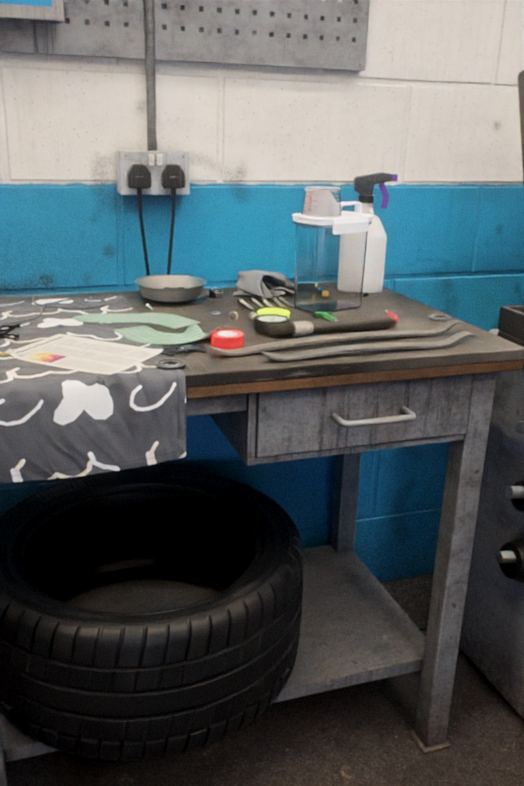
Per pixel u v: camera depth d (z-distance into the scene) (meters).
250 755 1.607
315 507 2.063
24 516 1.593
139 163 1.574
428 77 1.763
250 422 1.231
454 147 1.841
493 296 2.021
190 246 1.714
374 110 1.747
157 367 1.160
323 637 1.667
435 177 1.851
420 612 2.097
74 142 1.564
